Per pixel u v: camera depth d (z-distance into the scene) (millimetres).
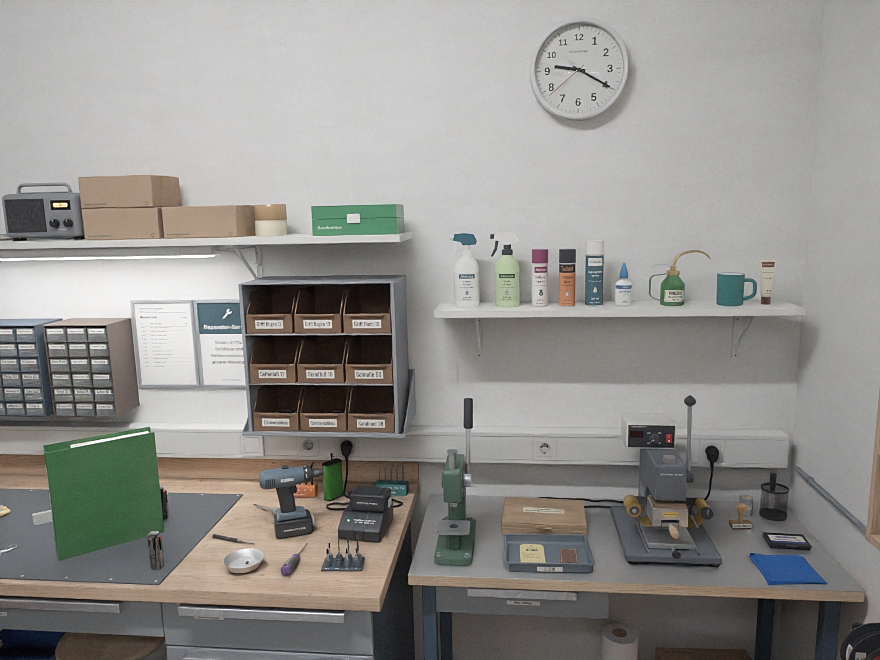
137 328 2447
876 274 1745
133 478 2002
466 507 2323
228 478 2493
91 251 2171
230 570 1827
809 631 2146
